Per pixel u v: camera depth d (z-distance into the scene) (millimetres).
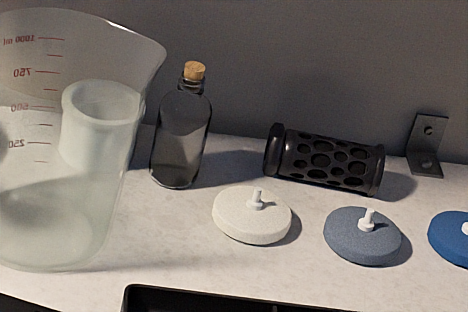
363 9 958
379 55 984
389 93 1006
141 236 869
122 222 878
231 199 901
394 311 857
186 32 959
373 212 897
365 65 989
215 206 895
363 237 895
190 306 800
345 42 975
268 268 868
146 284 827
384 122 1023
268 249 886
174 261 854
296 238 904
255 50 973
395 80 999
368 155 954
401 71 995
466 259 908
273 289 850
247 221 883
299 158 944
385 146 1038
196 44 966
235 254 874
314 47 975
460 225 933
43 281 809
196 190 929
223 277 850
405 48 982
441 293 885
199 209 910
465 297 887
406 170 1012
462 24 973
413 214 961
